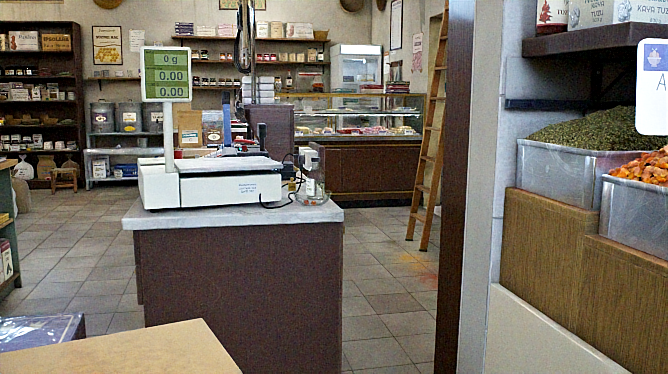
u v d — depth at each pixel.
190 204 1.609
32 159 7.262
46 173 7.107
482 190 1.149
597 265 0.824
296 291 1.666
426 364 2.520
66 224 5.155
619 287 0.777
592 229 0.856
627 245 0.789
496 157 1.090
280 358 1.692
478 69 1.149
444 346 1.519
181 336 0.196
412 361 2.551
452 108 1.425
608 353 0.801
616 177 0.807
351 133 5.975
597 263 0.824
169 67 1.524
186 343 0.191
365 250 4.396
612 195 0.819
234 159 1.805
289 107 2.598
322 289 1.683
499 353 1.092
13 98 6.892
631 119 0.921
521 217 1.037
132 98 7.424
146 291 1.566
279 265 1.640
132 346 0.187
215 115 7.686
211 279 1.602
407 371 2.454
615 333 0.786
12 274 3.331
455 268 1.435
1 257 3.170
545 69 1.071
